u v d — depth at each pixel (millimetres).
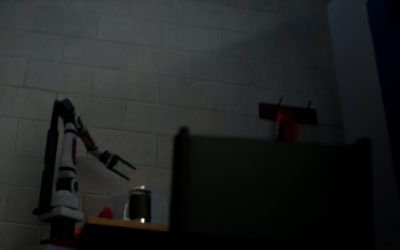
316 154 695
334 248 674
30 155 1816
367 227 649
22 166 1797
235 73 2053
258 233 682
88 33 2051
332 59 2136
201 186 699
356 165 689
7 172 1782
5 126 1850
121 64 2010
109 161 1651
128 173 1831
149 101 1958
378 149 1769
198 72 2036
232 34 2129
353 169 688
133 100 1952
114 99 1944
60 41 2021
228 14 2169
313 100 2044
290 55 2120
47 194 1412
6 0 2070
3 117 1863
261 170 697
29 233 1706
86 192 1785
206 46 2090
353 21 2019
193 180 701
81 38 2038
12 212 1728
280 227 681
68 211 1298
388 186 1694
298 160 696
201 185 699
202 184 699
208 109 1973
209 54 2076
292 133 1863
